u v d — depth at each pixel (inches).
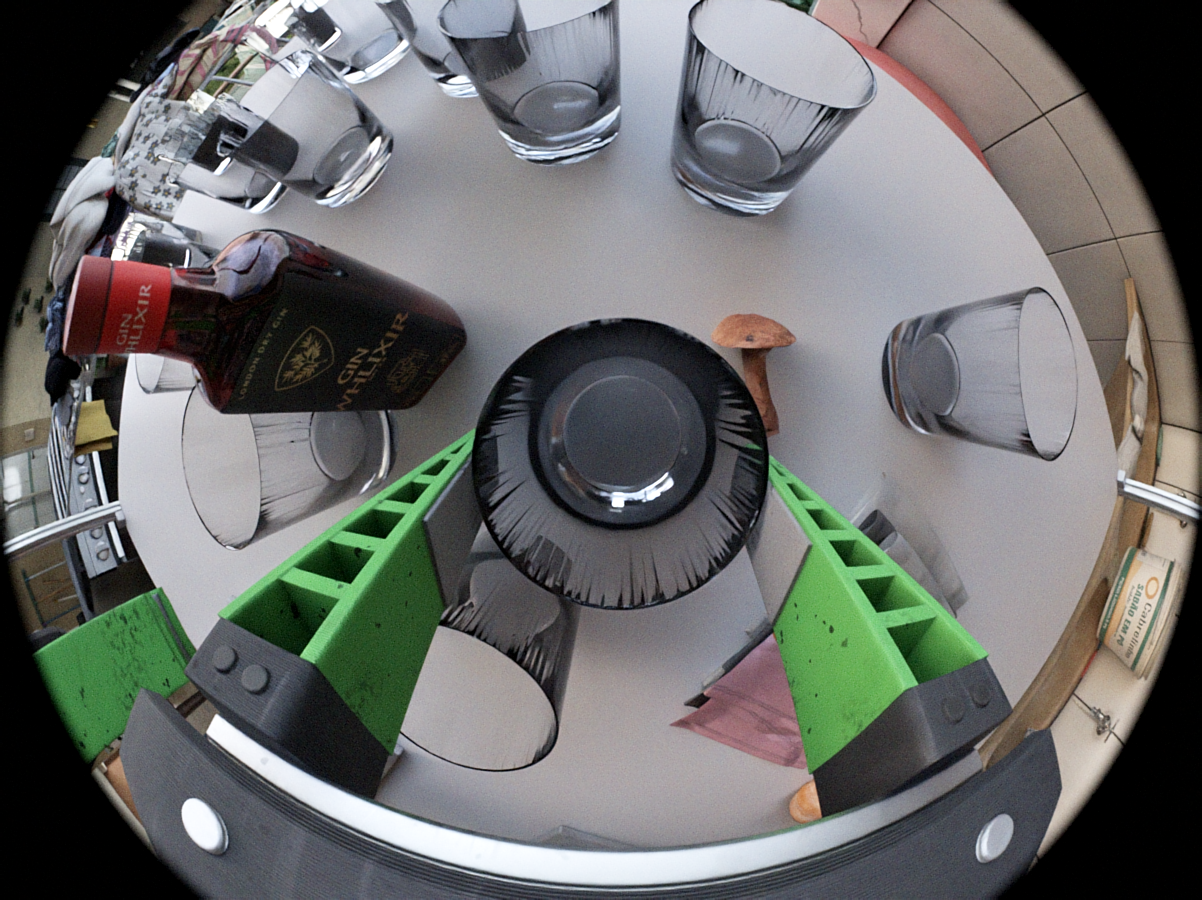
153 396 8.33
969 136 12.98
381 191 7.01
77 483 16.42
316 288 3.08
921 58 10.47
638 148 6.61
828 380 6.98
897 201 6.25
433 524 2.72
